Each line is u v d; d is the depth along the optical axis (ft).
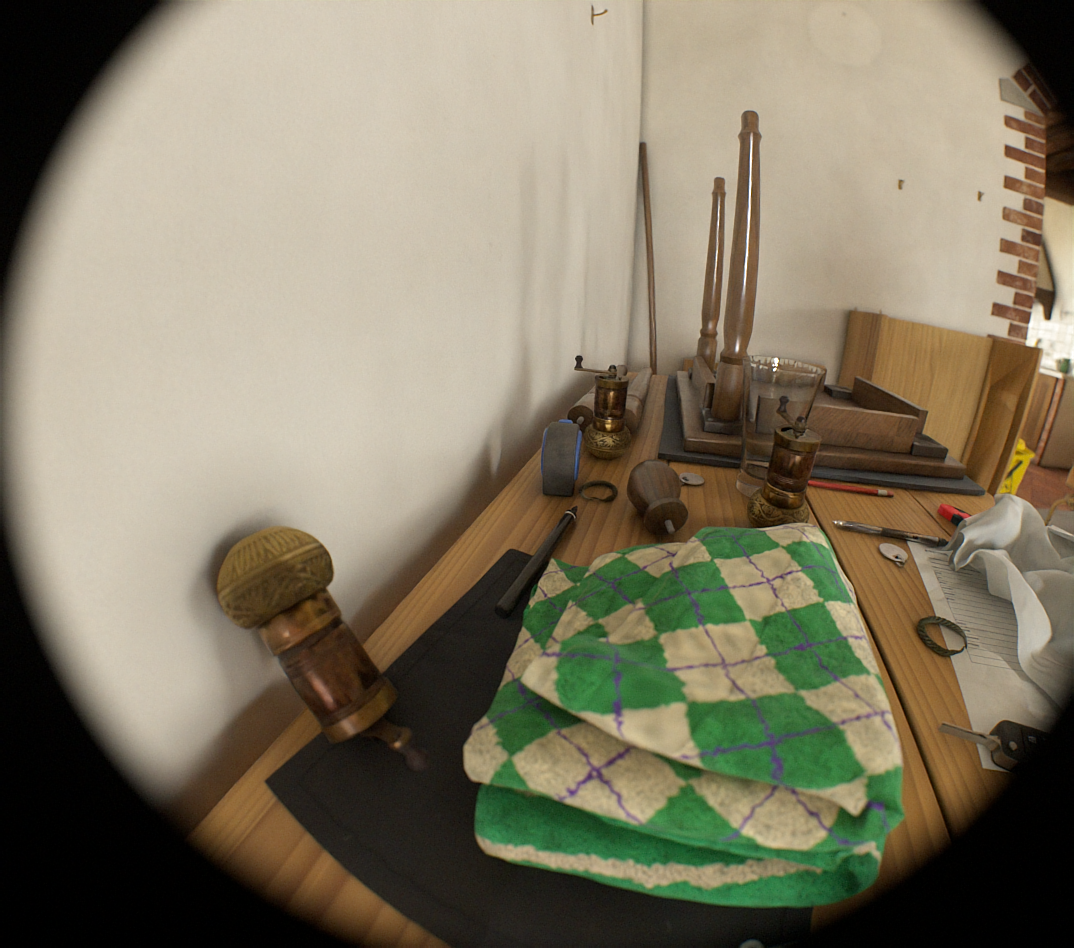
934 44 2.939
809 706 0.354
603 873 0.286
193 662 0.398
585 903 0.275
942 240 3.817
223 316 0.455
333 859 0.283
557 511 1.220
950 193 3.583
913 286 4.139
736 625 0.525
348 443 0.766
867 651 0.462
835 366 4.786
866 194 4.006
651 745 0.354
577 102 1.908
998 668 0.495
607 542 1.073
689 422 1.814
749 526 1.149
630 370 5.637
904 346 4.343
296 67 0.441
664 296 5.211
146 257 0.324
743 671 0.438
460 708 0.556
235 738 0.440
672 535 1.111
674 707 0.373
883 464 1.439
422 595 0.822
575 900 0.278
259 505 0.551
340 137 0.585
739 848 0.279
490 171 1.166
